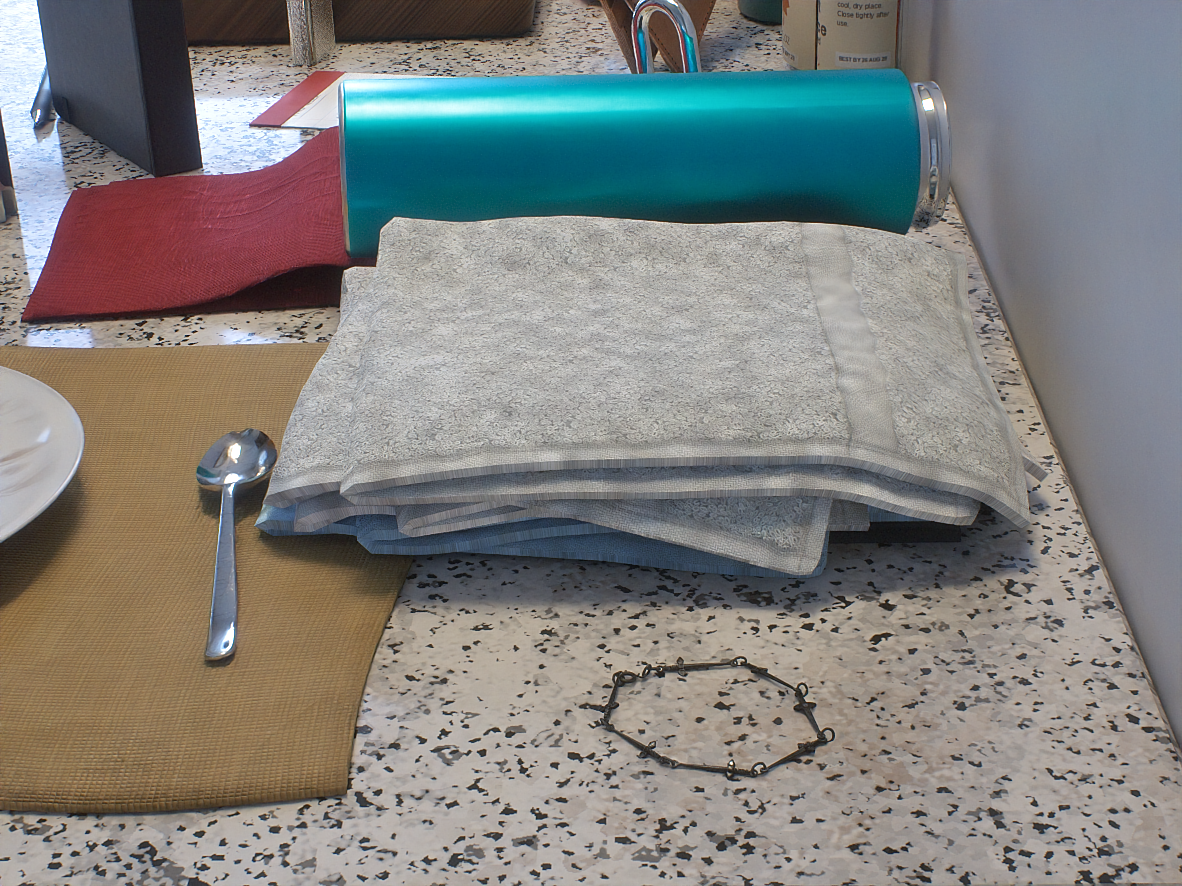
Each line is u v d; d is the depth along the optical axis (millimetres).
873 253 723
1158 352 568
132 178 993
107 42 994
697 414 621
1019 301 786
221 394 754
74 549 652
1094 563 629
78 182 990
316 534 653
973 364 688
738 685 573
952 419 634
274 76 1149
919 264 729
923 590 617
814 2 1072
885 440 618
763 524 609
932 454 621
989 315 808
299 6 1150
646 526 609
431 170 780
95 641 600
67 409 702
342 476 616
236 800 527
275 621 605
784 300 696
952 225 901
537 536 633
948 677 573
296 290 848
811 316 682
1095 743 542
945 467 618
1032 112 754
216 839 515
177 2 963
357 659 585
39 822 524
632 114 791
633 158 788
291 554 642
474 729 557
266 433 724
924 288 720
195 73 1160
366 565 634
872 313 685
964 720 554
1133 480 600
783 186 798
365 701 571
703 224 746
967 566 629
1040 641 589
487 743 550
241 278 835
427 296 711
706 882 495
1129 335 603
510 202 788
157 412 742
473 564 639
